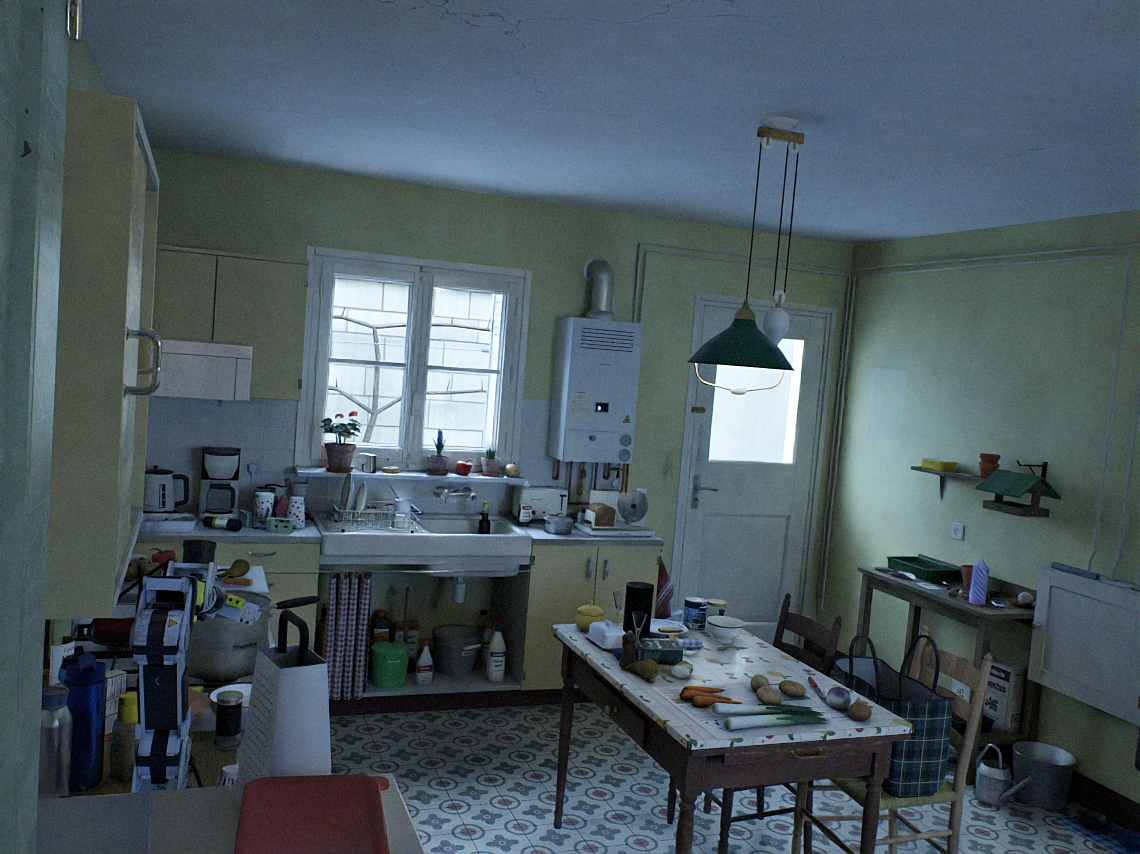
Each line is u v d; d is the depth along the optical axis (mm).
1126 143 3060
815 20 2217
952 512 4997
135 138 1047
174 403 4641
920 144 3283
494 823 3620
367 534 4419
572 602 4821
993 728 4498
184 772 1628
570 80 2856
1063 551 4350
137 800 1024
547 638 4793
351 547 4396
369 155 4263
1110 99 2625
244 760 1036
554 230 5209
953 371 5039
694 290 5530
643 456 5521
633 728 3006
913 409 5307
